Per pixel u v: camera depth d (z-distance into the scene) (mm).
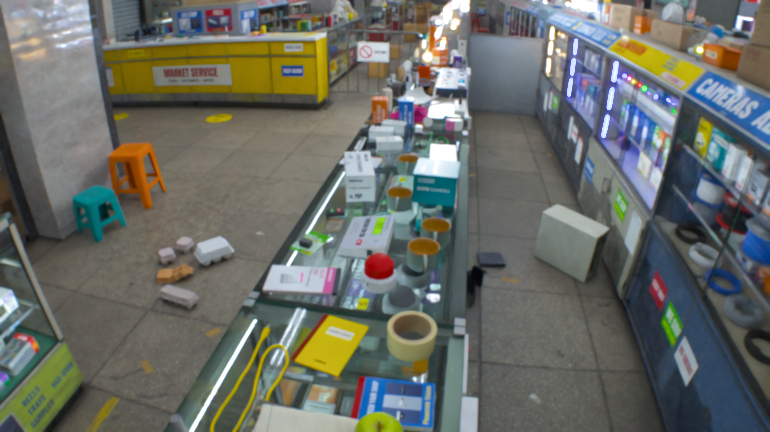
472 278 2603
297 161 4247
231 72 5706
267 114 5648
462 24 3675
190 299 2357
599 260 2638
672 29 2282
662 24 2462
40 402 1506
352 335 917
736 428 1115
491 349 2143
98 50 3415
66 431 1596
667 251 1847
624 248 2357
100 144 3295
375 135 1929
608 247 2626
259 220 3258
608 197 2707
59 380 1626
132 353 2056
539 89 5492
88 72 3033
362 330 931
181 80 5878
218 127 5211
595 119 3119
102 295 2441
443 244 1208
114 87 6119
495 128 5203
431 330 868
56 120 2786
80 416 1678
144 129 5242
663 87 1961
